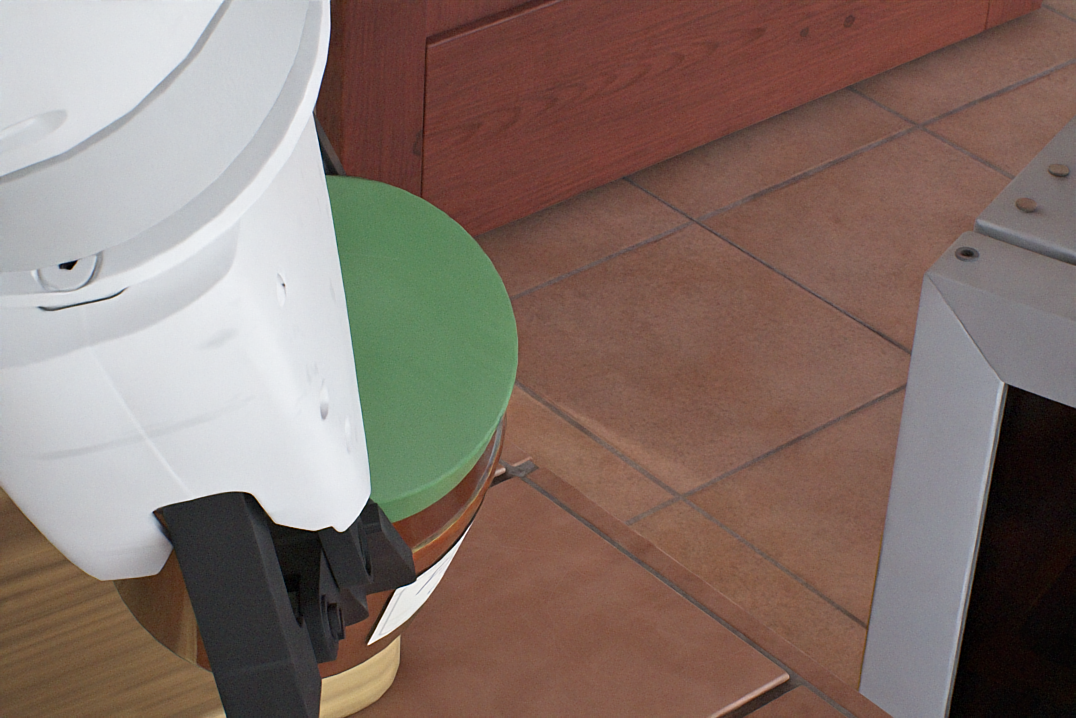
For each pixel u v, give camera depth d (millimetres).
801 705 691
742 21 2869
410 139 2628
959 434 1195
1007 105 3042
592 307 2679
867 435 2532
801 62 2966
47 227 337
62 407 370
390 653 679
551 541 739
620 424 2527
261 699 426
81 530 413
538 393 2559
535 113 2726
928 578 1241
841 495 2457
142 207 342
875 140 2966
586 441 2503
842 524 2423
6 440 379
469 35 2614
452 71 2622
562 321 2657
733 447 2507
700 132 2909
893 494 1229
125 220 343
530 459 770
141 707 651
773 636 714
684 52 2831
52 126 315
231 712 427
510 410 2536
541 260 2742
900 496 1227
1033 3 3199
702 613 718
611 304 2685
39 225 336
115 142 325
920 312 1175
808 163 2920
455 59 2617
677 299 2698
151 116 326
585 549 737
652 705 688
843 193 2874
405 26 2554
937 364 1184
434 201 2690
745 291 2716
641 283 2718
